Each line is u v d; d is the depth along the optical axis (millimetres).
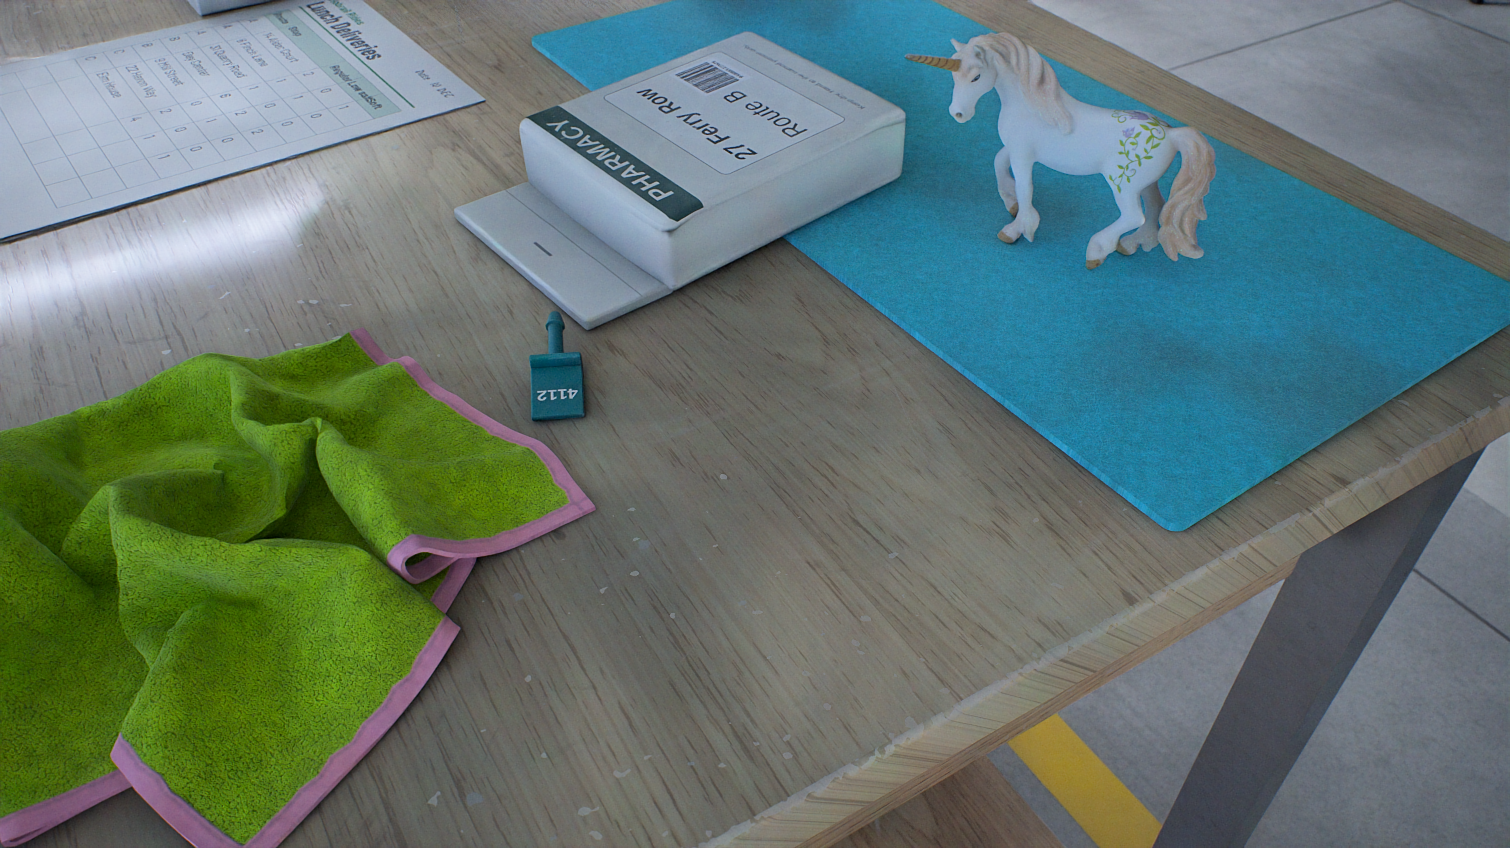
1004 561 423
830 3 801
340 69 720
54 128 658
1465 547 1622
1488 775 1351
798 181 558
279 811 342
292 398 455
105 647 382
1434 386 502
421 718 369
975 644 394
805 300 544
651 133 571
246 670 373
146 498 387
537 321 529
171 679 355
